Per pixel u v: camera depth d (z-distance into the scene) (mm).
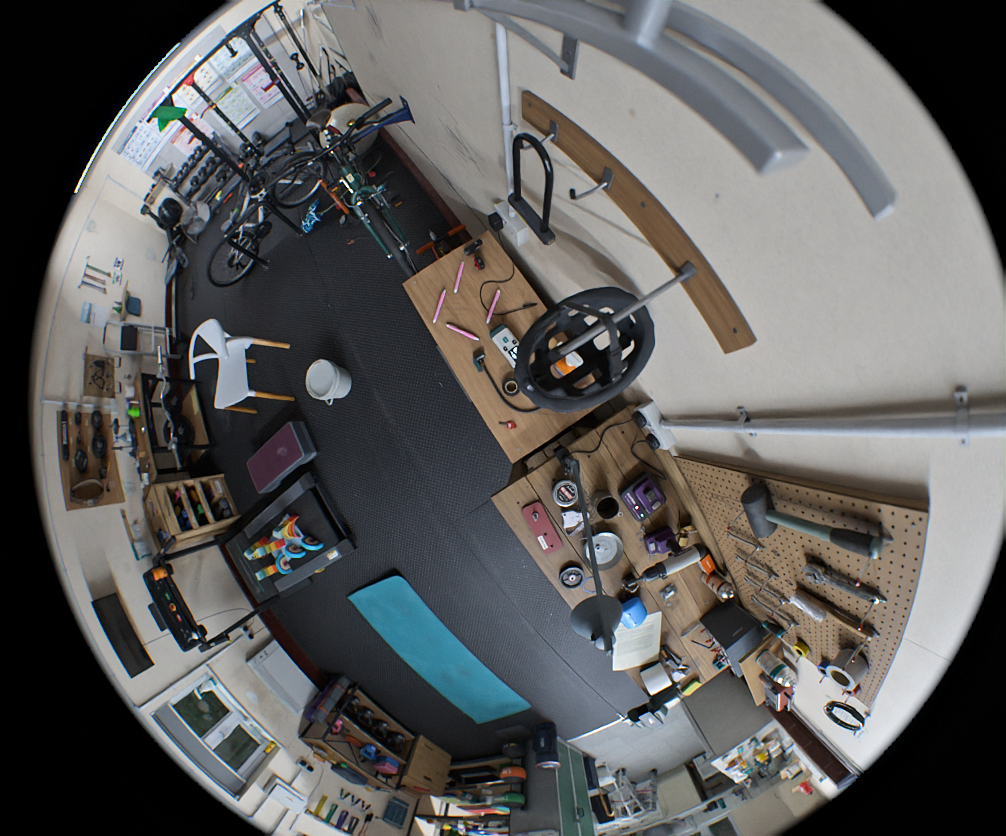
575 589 968
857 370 199
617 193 406
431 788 1128
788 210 189
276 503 1724
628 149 331
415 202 1981
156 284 1614
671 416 781
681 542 961
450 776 1483
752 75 76
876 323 151
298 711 1147
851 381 213
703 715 1395
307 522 1723
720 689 1558
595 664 1802
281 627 1763
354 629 1815
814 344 252
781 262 240
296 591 1827
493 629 1824
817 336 242
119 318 974
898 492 161
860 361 190
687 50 87
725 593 801
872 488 211
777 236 224
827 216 149
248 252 1672
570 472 802
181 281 1991
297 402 1906
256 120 1642
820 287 206
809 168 133
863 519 216
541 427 1047
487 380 1055
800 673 490
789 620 474
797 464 370
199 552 1400
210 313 1955
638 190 362
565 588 969
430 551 1855
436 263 1078
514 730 1745
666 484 987
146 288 1423
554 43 235
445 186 1470
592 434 996
